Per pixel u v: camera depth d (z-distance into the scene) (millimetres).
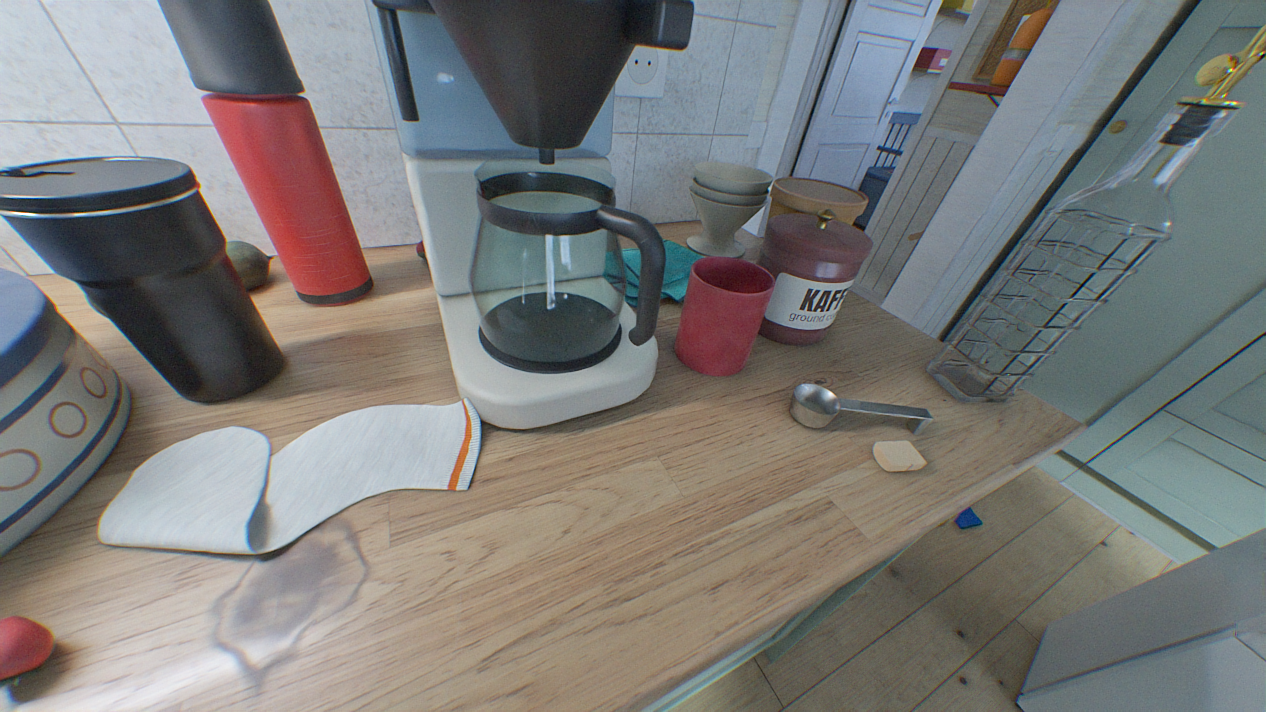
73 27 354
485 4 188
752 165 770
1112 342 1284
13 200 209
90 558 228
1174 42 1064
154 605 213
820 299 423
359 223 540
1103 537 1345
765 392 395
